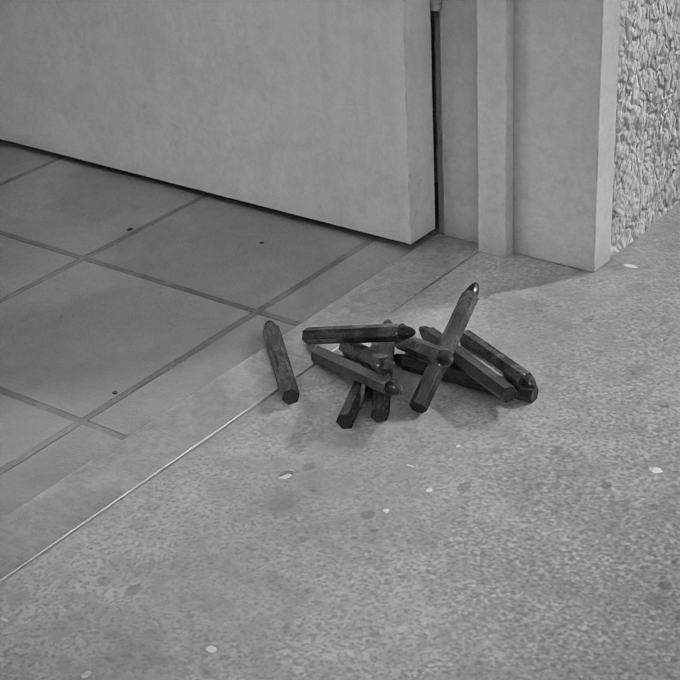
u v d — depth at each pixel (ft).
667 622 2.736
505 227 4.103
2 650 2.762
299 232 4.377
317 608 2.822
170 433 3.398
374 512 3.092
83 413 3.511
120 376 3.661
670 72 4.120
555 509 3.069
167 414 3.474
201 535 3.051
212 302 3.997
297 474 3.233
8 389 3.631
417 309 3.899
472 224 4.219
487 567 2.908
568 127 3.892
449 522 3.047
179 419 3.451
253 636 2.759
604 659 2.655
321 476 3.221
